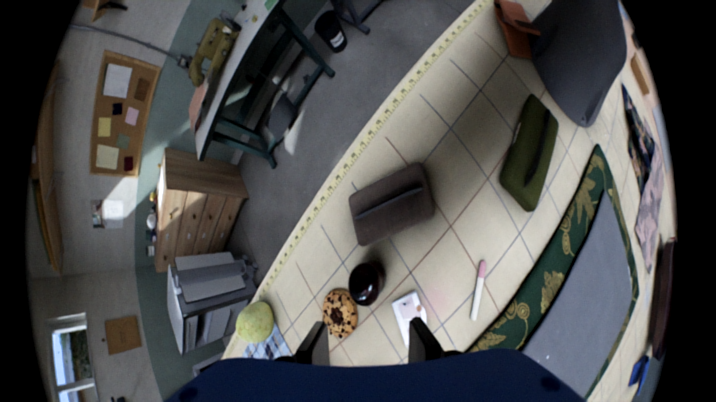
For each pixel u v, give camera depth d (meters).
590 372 0.130
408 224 0.310
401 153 0.347
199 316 1.314
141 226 1.204
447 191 0.314
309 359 0.081
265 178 1.698
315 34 1.450
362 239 0.342
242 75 1.304
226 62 0.848
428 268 0.333
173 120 1.024
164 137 1.029
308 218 0.435
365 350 0.386
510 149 0.249
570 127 0.180
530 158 0.213
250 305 0.447
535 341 0.216
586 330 0.153
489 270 0.285
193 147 1.348
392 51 1.171
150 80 0.649
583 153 0.168
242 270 1.591
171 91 0.867
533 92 0.219
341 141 1.362
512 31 0.204
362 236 0.341
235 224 1.926
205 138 0.915
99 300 0.693
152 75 0.642
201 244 1.595
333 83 1.379
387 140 0.357
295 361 0.076
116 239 0.932
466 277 0.303
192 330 1.064
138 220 1.139
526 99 0.229
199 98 0.799
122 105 0.519
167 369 1.215
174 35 0.618
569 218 0.191
